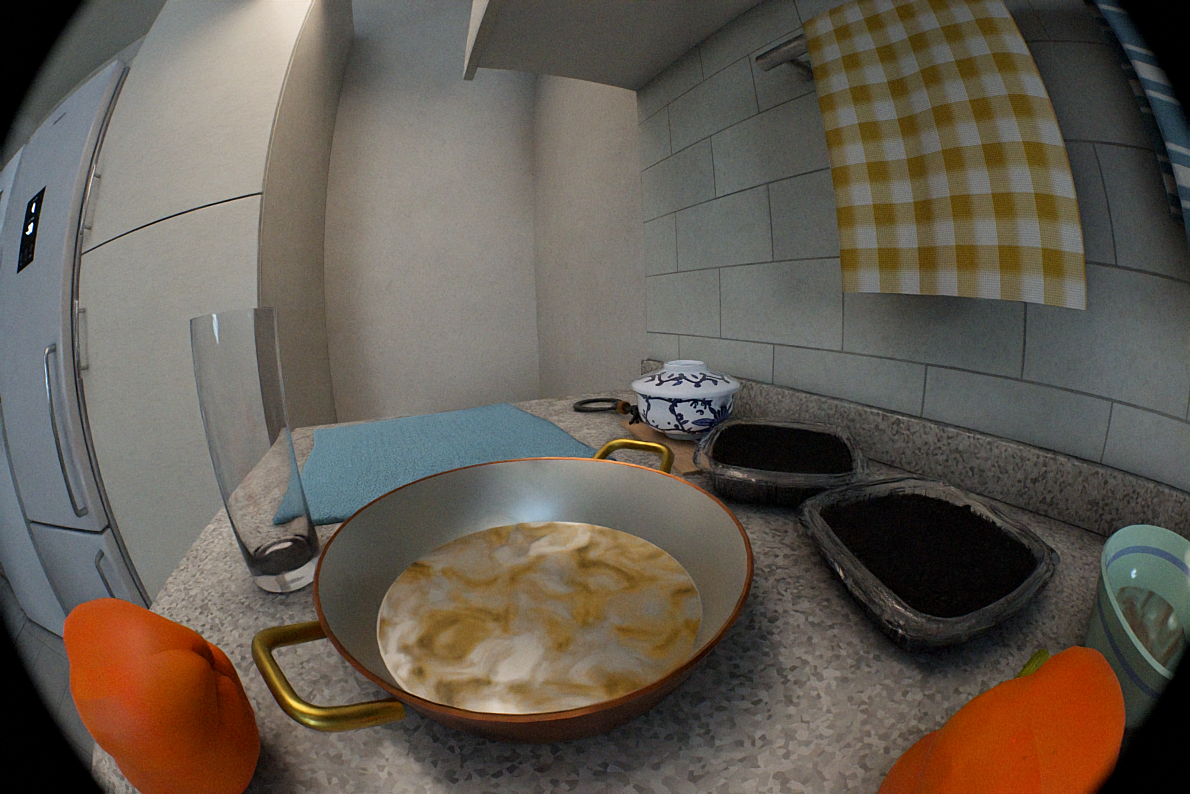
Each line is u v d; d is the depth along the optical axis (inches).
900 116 7.95
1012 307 7.67
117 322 14.15
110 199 10.92
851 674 4.46
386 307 45.52
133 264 14.36
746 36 14.96
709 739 3.91
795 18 11.92
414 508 8.71
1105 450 4.30
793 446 12.67
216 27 11.60
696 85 19.49
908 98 7.40
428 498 9.09
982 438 8.77
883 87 8.00
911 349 11.66
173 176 14.91
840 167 10.33
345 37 30.38
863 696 3.92
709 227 21.16
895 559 6.04
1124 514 2.94
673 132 22.43
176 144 14.13
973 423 9.44
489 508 10.00
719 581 6.53
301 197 29.30
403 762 3.23
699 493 8.37
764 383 18.84
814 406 15.67
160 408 17.59
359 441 16.95
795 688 4.53
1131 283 2.89
